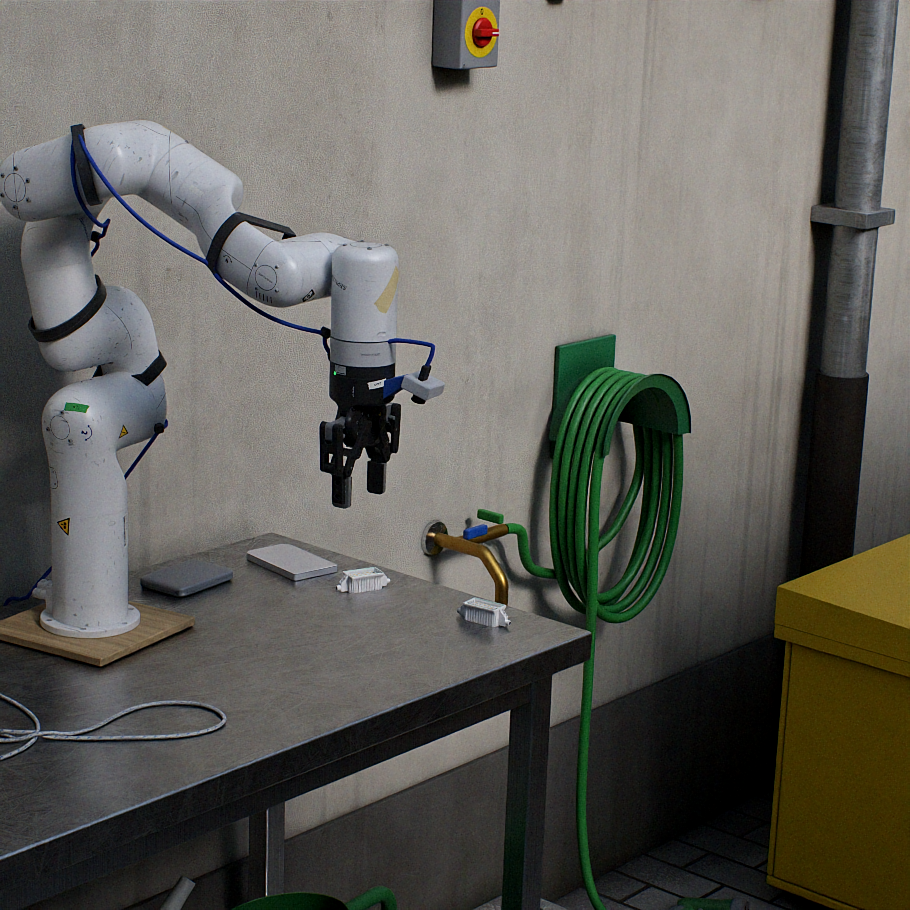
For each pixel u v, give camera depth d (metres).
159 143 2.519
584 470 3.639
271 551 3.081
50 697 2.542
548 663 2.773
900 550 4.128
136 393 2.706
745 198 4.057
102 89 2.842
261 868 3.244
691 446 4.085
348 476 2.458
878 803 3.839
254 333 3.144
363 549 3.424
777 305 4.218
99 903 3.134
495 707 2.772
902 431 4.710
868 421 4.586
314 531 3.328
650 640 4.110
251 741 2.436
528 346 3.643
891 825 3.829
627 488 3.950
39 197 2.522
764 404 4.254
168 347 3.022
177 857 3.240
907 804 3.800
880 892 3.869
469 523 3.616
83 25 2.797
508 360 3.609
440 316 3.454
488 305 3.540
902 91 4.420
